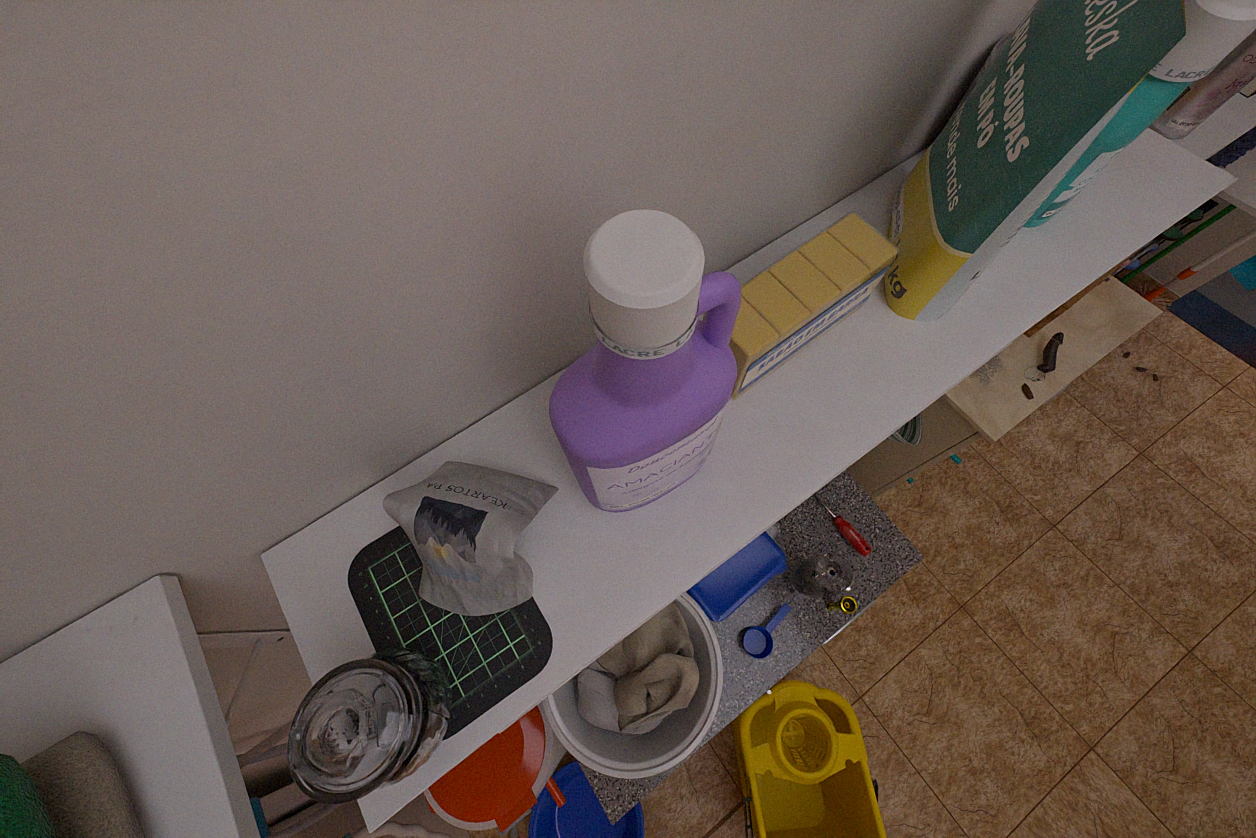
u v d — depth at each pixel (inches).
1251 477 85.58
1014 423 51.50
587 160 13.61
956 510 83.64
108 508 13.30
